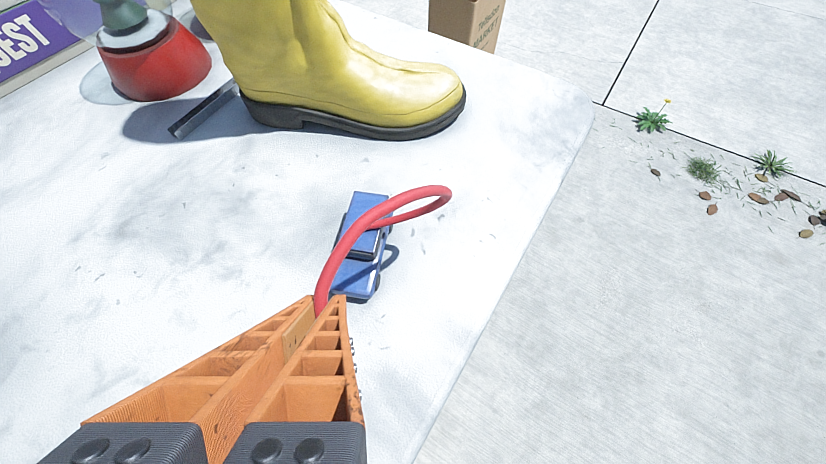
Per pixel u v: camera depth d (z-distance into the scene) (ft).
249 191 0.870
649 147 4.063
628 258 3.351
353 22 1.246
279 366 0.297
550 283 3.240
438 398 0.626
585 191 3.764
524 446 2.594
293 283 0.741
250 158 0.926
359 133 0.942
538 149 0.918
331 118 0.916
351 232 0.383
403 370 0.648
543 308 3.121
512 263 0.758
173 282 0.749
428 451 2.591
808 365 2.832
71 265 0.775
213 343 0.681
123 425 0.184
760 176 3.804
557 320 3.064
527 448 2.587
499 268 0.748
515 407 2.726
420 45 1.166
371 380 0.640
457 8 3.492
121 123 1.006
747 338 2.950
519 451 2.578
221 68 1.127
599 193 3.746
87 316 0.715
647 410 2.695
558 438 2.614
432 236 0.792
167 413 0.228
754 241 3.412
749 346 2.917
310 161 0.915
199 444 0.185
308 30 0.740
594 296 3.167
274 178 0.889
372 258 0.693
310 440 0.170
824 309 3.059
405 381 0.638
